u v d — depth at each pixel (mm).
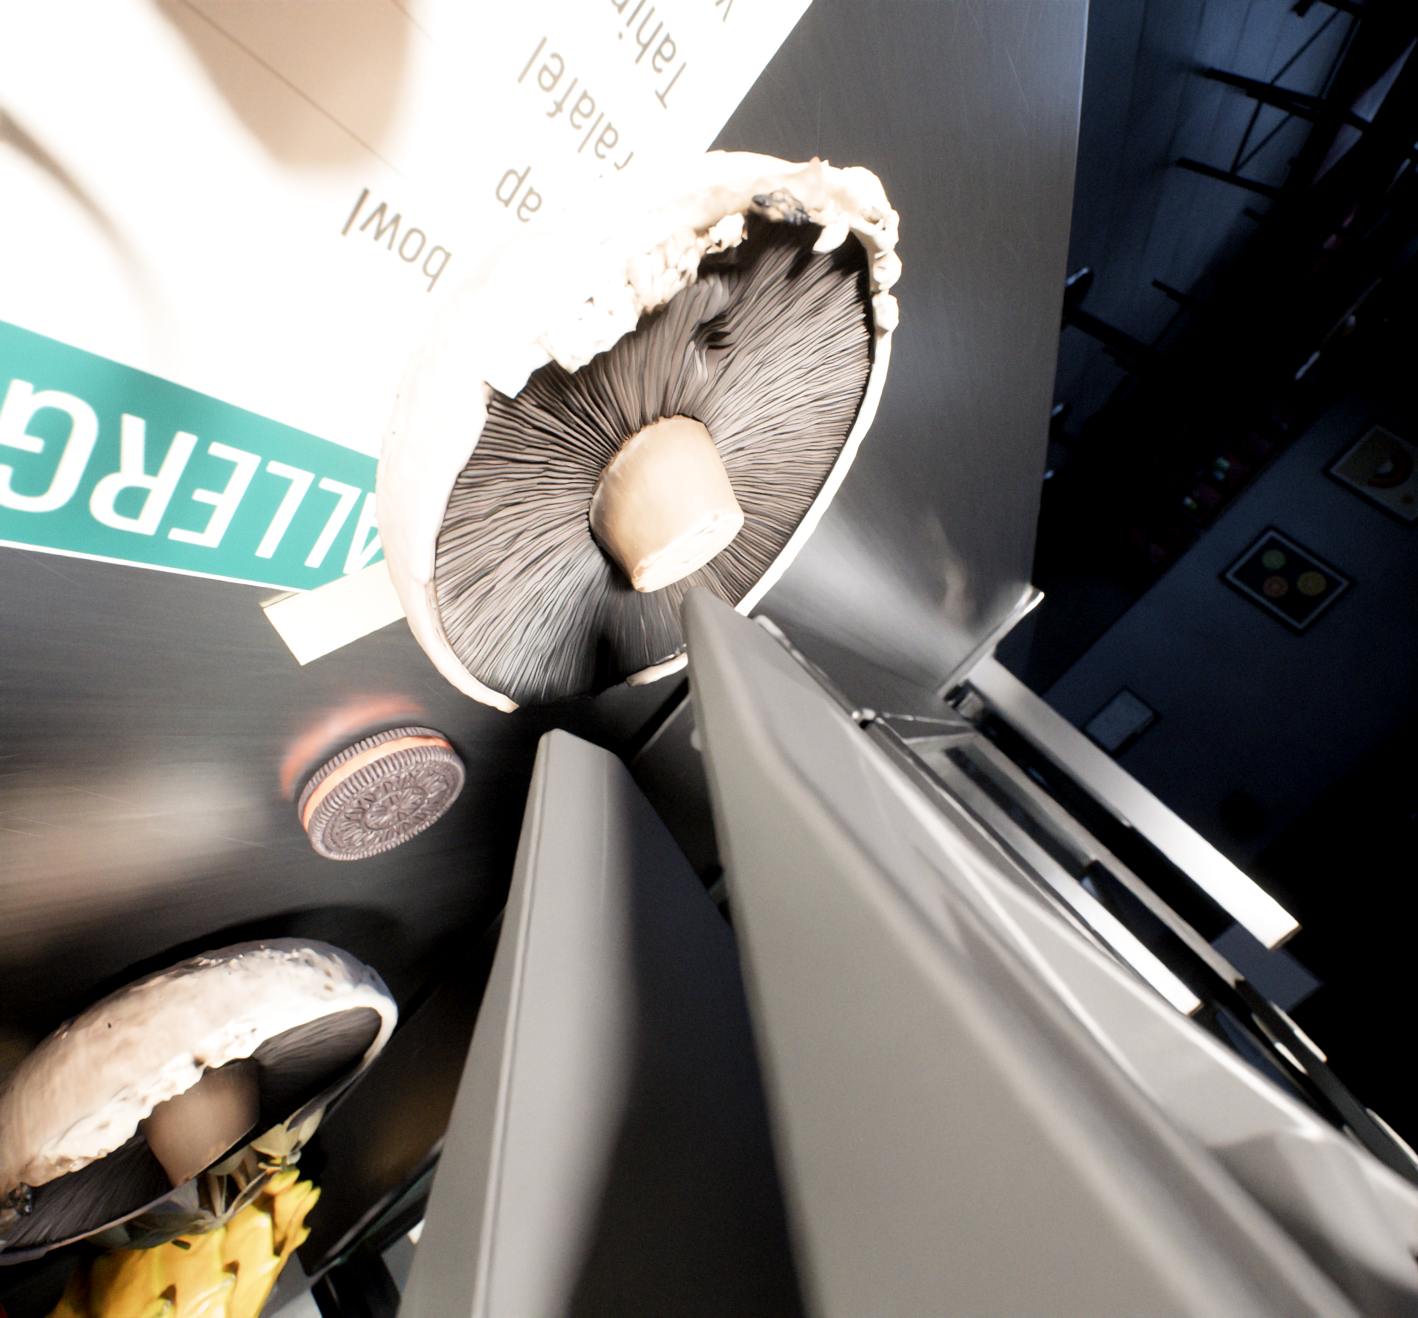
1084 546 4956
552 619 129
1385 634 4071
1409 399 4100
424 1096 311
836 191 85
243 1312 266
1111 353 3284
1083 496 4586
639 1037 68
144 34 62
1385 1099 2038
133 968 170
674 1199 60
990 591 658
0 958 135
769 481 151
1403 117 2964
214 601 115
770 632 252
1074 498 4612
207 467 98
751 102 116
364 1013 203
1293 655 4296
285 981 167
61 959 149
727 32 102
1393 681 4031
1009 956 50
